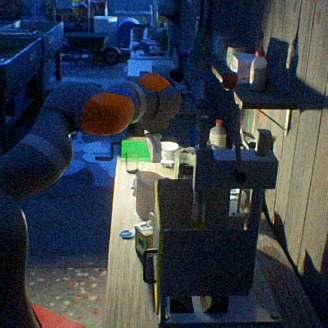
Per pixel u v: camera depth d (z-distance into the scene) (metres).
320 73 1.473
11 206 1.093
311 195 1.539
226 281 1.313
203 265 1.289
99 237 3.443
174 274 1.295
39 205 3.876
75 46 9.226
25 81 5.307
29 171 1.169
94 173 4.516
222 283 1.315
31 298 2.786
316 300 1.490
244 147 1.601
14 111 5.422
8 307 1.156
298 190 1.660
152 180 2.000
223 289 1.323
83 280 2.963
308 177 1.567
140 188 1.907
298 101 1.669
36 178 1.183
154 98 1.536
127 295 1.481
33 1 12.132
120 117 1.295
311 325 1.380
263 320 1.376
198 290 1.319
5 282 1.113
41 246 3.308
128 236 1.797
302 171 1.623
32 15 12.257
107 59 9.533
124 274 1.583
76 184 4.274
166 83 1.648
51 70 7.917
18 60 4.869
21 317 1.194
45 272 3.028
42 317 1.359
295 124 1.698
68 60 9.987
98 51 9.380
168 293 1.318
